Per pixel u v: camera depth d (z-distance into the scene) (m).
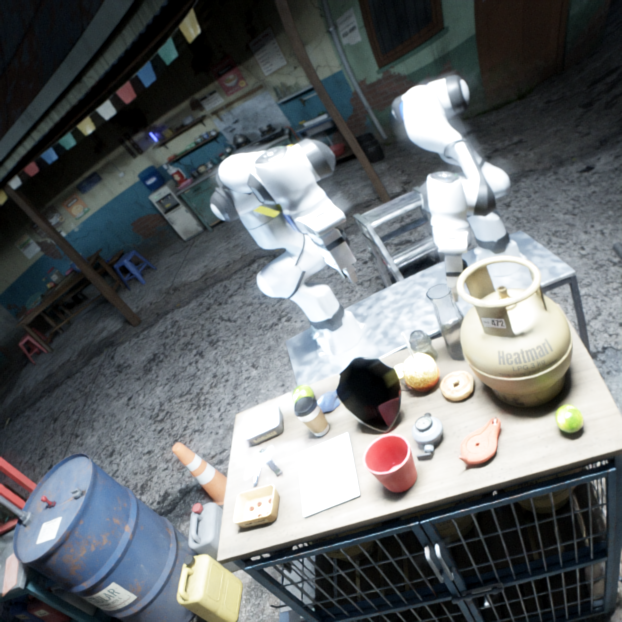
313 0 3.761
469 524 1.512
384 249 2.389
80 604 2.700
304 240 1.364
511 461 1.046
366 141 4.810
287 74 4.313
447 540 1.544
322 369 1.668
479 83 4.250
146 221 6.146
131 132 4.864
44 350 6.789
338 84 4.401
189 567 2.372
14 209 5.585
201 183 5.234
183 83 4.368
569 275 1.346
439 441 1.170
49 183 5.336
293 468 1.368
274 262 1.416
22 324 6.212
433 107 0.906
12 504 2.183
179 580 2.498
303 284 1.467
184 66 4.209
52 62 4.169
